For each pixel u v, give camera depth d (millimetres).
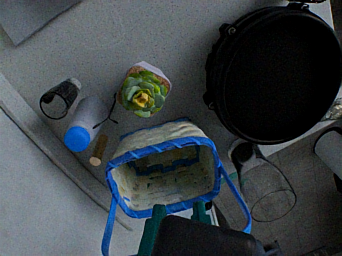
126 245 484
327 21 323
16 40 314
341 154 1329
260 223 2111
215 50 321
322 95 339
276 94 337
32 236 286
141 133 376
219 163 331
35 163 361
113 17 318
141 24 326
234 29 285
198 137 312
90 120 332
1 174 287
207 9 316
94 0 303
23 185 316
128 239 504
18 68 350
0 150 303
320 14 317
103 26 324
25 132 363
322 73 318
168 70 367
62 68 356
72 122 321
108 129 423
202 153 404
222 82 303
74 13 311
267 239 2303
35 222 303
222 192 1819
